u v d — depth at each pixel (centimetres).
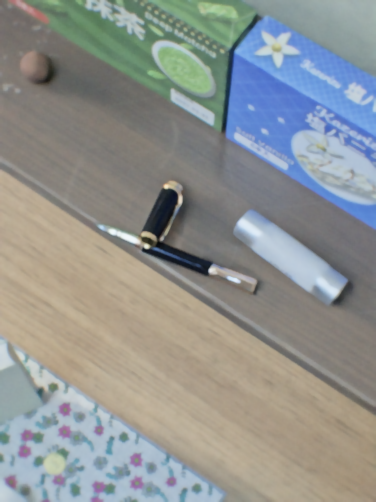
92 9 66.5
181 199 68.4
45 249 121.4
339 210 68.3
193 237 67.4
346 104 58.3
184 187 68.8
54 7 69.8
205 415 114.1
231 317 66.3
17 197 123.9
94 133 70.2
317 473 111.9
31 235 122.0
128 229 67.5
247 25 60.3
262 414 114.3
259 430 113.6
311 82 58.8
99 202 68.2
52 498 110.1
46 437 112.7
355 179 63.6
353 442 113.3
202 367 116.2
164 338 117.5
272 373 116.1
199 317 118.5
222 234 67.5
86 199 68.3
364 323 65.3
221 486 111.2
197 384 115.5
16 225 122.5
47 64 70.2
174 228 67.6
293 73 59.0
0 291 119.3
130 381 115.5
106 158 69.5
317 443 113.1
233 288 66.1
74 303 118.9
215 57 61.6
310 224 67.9
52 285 119.7
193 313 118.7
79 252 121.3
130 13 63.6
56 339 117.2
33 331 117.5
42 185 68.7
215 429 113.6
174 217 66.4
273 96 61.1
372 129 57.7
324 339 64.9
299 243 65.4
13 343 116.9
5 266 120.5
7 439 112.5
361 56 70.9
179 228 67.6
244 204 68.4
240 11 60.6
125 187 68.7
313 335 65.0
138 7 62.3
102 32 68.5
